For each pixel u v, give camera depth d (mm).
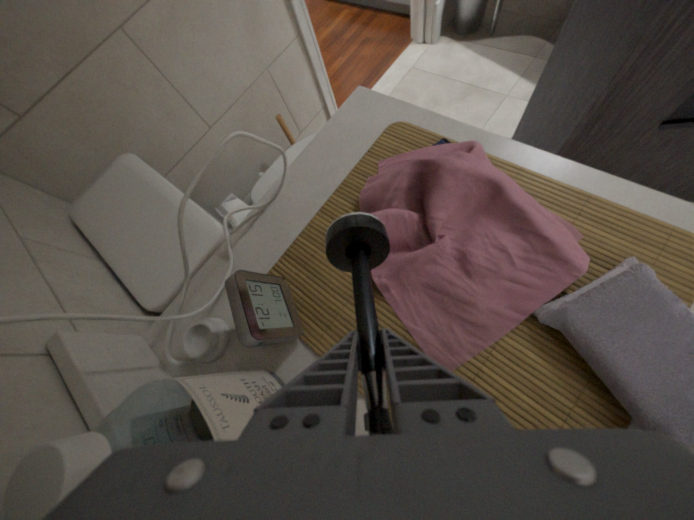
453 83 1510
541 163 337
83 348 294
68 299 385
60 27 555
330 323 325
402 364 100
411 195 336
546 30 1489
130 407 269
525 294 281
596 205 302
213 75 821
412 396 81
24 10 513
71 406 257
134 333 418
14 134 583
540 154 341
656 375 220
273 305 307
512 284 287
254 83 932
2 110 554
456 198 302
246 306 268
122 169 617
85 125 661
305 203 398
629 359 227
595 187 312
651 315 232
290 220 394
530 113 1032
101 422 243
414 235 320
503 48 1514
